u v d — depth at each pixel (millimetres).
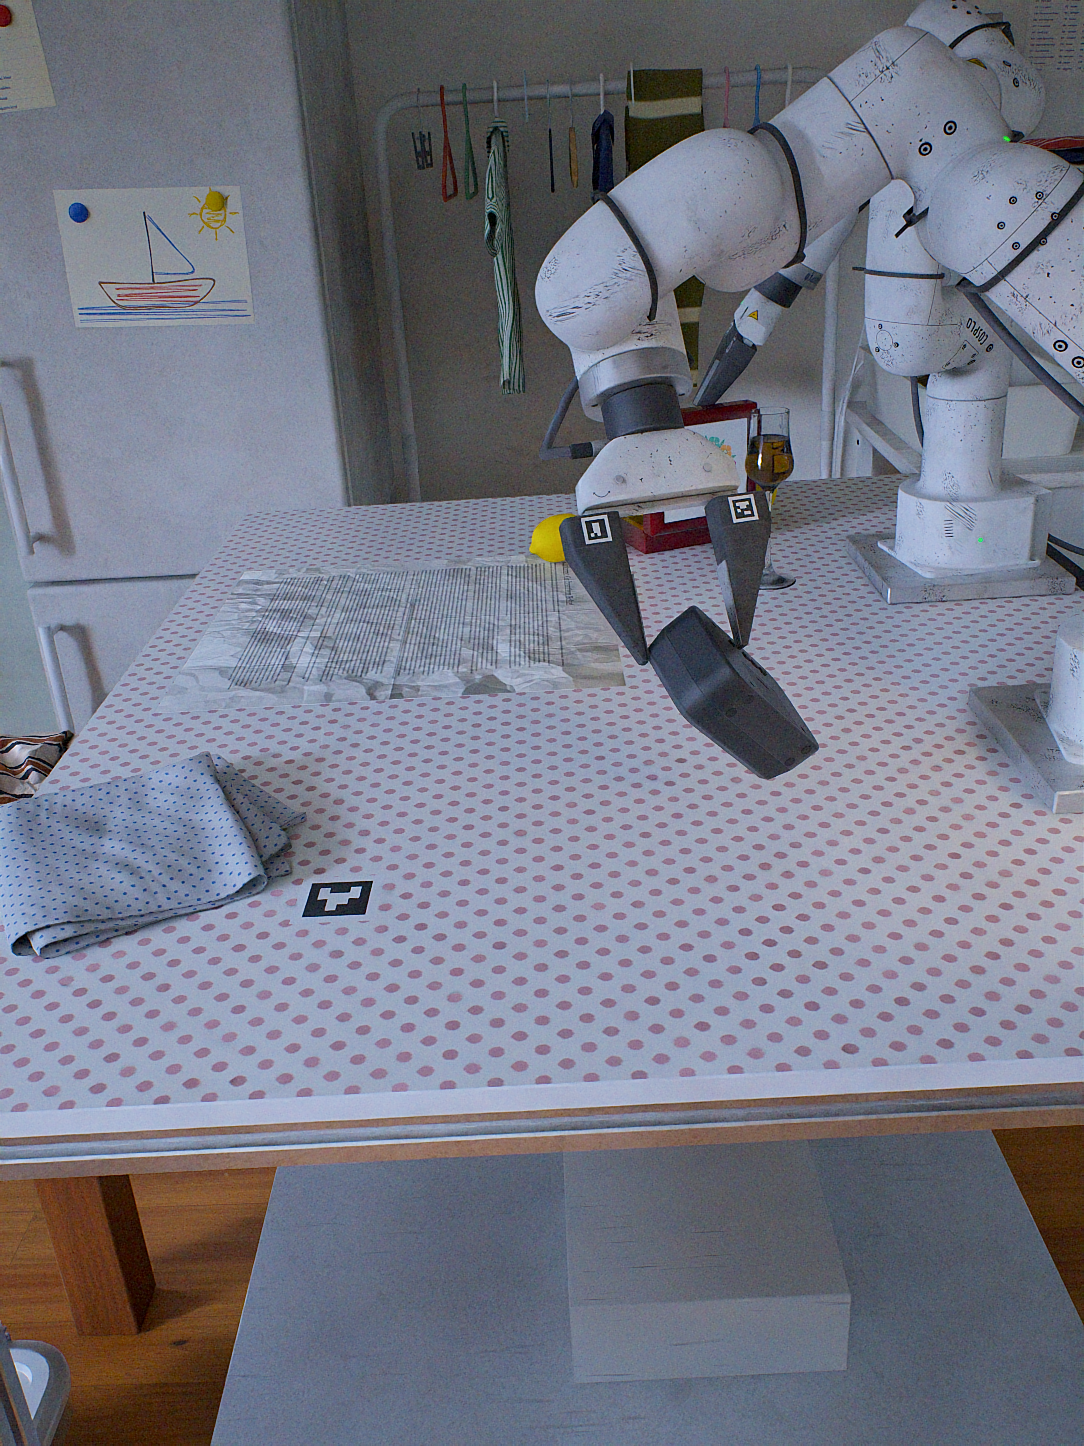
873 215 1190
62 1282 1712
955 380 1287
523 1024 722
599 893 843
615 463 852
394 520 1718
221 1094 683
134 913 835
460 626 1324
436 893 854
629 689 1149
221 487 2216
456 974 770
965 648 1192
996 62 1156
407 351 2755
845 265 2675
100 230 2044
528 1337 1321
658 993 741
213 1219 1799
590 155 2593
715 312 2716
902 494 1355
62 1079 702
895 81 782
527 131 2575
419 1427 1235
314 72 2117
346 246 2355
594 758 1026
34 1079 703
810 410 2799
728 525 863
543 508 1730
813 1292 1226
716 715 816
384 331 2738
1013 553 1331
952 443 1305
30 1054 723
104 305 2092
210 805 950
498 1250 1427
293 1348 1325
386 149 2338
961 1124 703
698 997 736
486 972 770
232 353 2122
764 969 756
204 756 1005
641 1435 1214
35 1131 685
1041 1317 1307
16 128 1985
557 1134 703
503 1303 1361
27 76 1954
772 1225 1303
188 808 956
